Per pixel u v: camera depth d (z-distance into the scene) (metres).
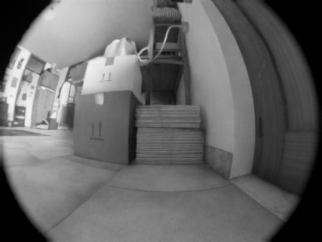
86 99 0.421
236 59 0.259
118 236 0.079
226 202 0.143
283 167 0.110
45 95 2.465
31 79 2.166
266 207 0.082
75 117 0.419
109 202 0.154
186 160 0.421
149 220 0.120
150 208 0.152
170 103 1.521
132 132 0.455
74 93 2.964
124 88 0.435
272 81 0.148
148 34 2.306
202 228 0.094
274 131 0.155
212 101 0.389
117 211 0.133
